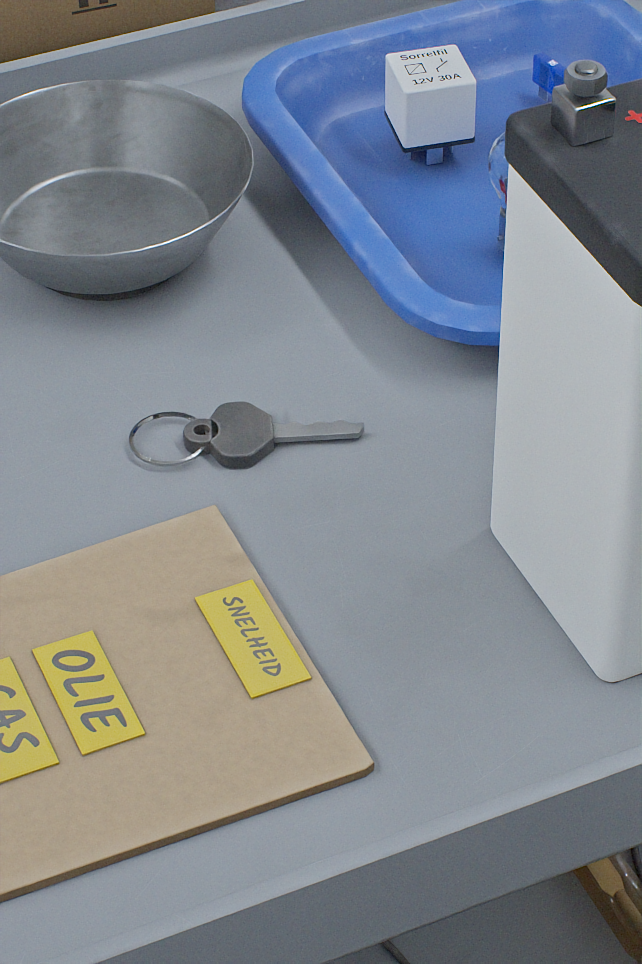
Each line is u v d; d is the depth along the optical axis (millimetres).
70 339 789
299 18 922
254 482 733
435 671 670
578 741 649
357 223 796
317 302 803
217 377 773
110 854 616
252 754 642
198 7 2371
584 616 662
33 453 745
